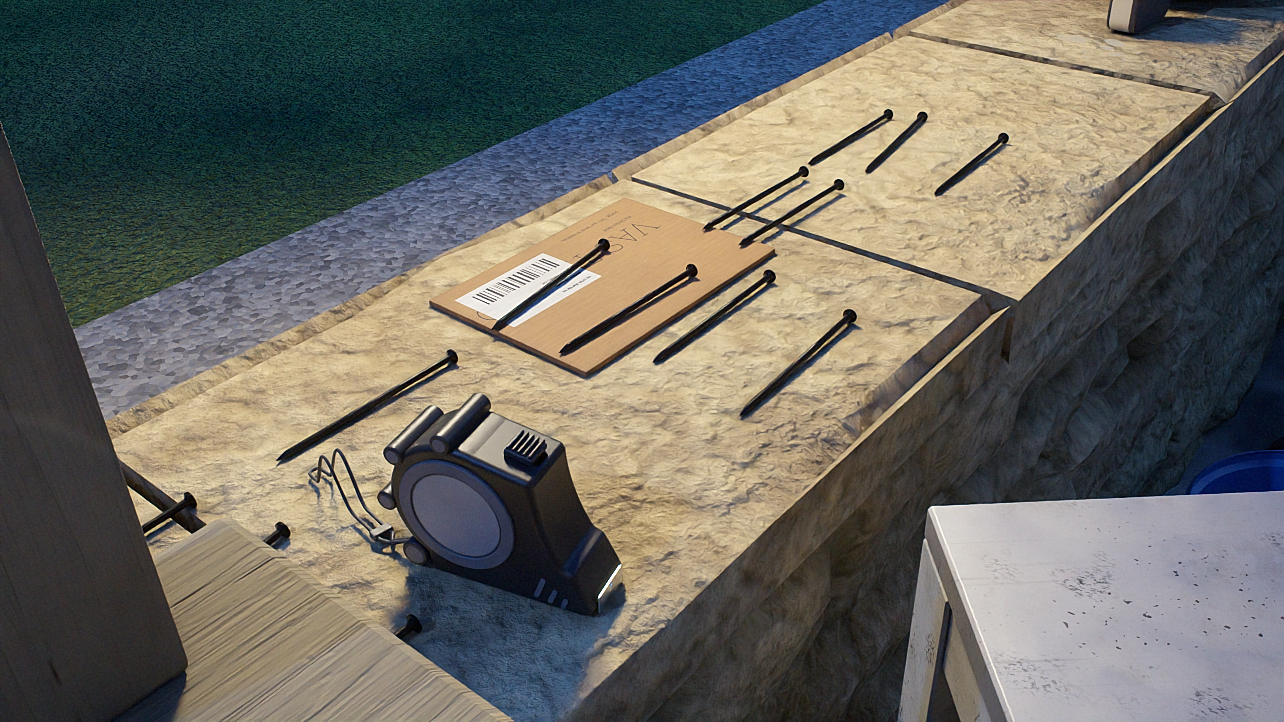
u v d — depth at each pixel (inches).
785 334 25.57
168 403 24.31
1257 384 64.27
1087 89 37.80
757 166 33.24
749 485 21.15
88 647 7.62
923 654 18.67
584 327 25.74
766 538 20.39
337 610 8.86
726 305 26.31
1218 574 16.57
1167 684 14.93
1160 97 37.02
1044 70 39.44
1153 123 35.20
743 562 19.96
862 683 28.23
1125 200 30.86
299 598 8.98
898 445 23.92
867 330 25.62
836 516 22.55
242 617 8.82
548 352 24.91
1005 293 26.78
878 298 26.76
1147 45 41.11
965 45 41.96
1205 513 17.67
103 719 7.91
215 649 8.55
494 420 18.32
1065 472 37.07
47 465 6.95
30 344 6.62
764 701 24.02
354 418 23.19
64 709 7.64
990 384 28.21
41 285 6.55
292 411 23.54
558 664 17.70
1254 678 14.97
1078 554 16.99
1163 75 38.50
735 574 19.86
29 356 6.64
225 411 23.61
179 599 9.00
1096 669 15.17
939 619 17.60
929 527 17.96
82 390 6.96
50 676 7.47
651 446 22.22
